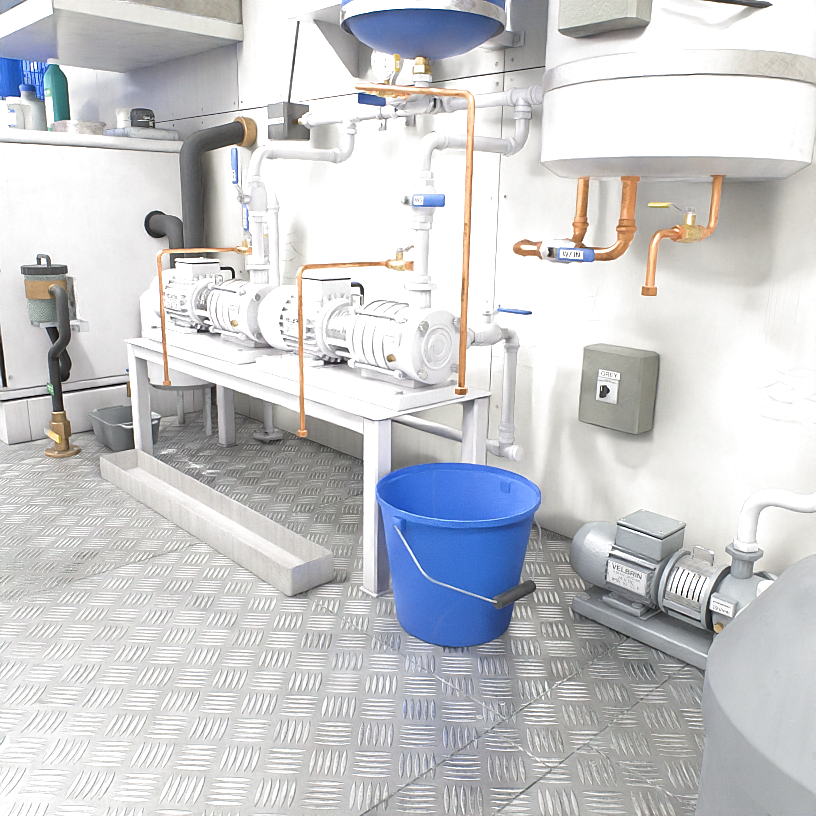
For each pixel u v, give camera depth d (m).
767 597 0.678
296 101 2.299
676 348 1.538
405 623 1.391
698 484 1.551
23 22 2.211
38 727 1.126
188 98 2.745
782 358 1.391
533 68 1.682
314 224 2.331
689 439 1.549
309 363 1.693
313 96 2.237
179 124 2.822
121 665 1.282
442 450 2.081
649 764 1.074
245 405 2.799
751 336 1.425
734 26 0.993
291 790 1.015
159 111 2.914
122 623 1.411
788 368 1.386
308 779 1.035
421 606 1.340
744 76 1.009
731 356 1.459
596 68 1.071
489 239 1.844
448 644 1.351
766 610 0.661
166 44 2.506
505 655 1.332
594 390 1.610
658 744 1.115
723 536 1.529
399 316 1.465
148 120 2.609
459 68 1.826
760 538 1.475
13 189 2.291
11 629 1.383
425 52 1.523
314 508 1.965
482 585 1.308
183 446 2.447
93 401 2.584
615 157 1.079
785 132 1.049
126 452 2.195
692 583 1.319
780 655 0.612
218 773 1.043
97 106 3.304
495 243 1.833
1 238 2.295
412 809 0.986
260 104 2.433
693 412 1.534
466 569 1.289
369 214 2.143
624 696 1.225
